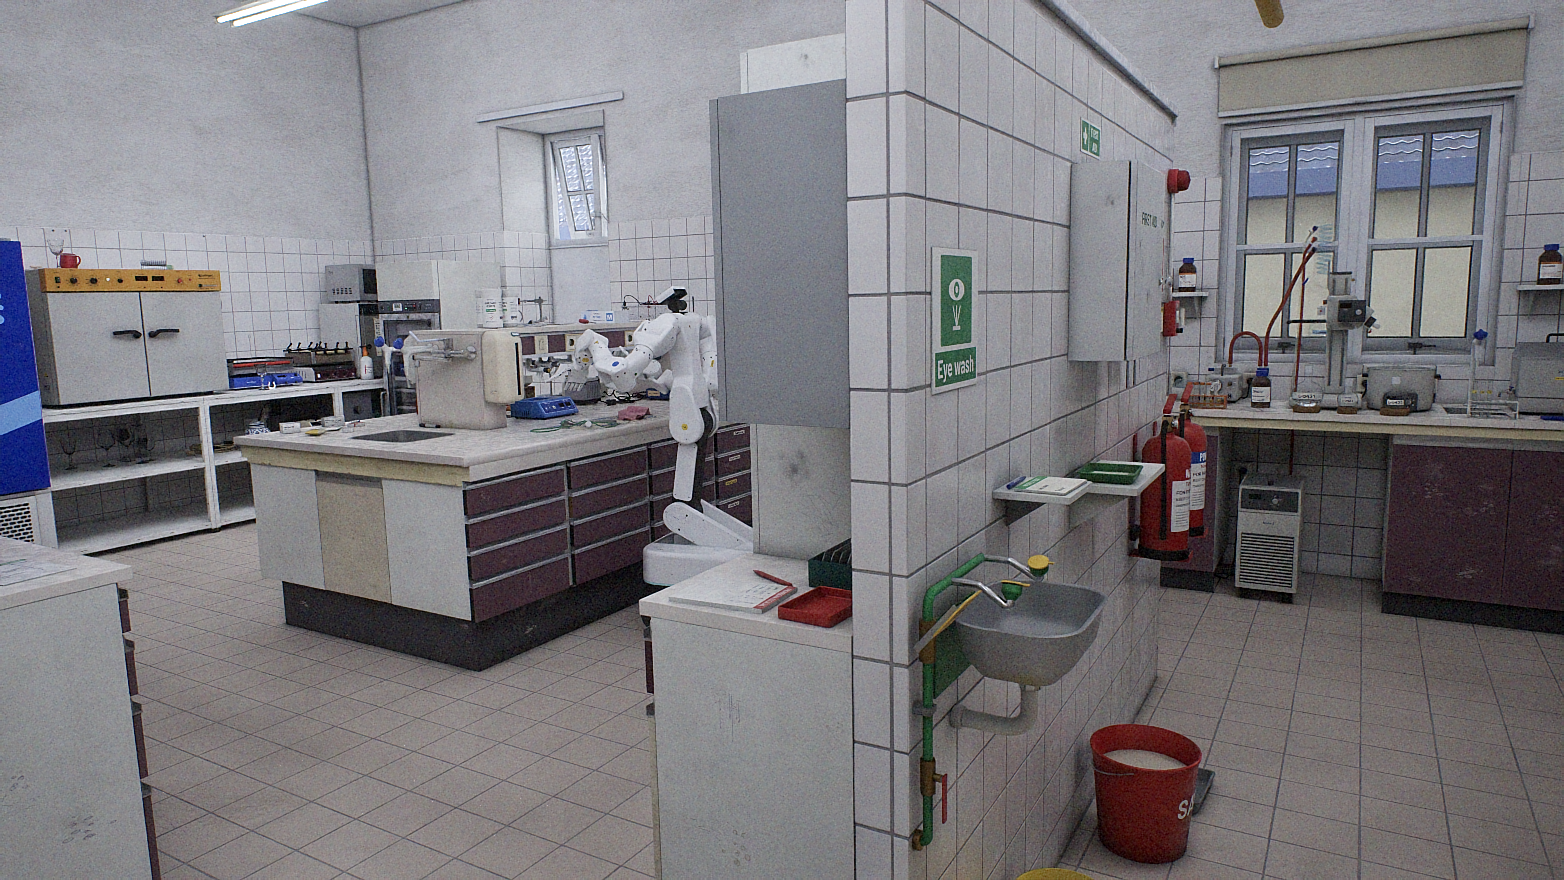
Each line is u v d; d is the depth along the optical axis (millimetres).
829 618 1682
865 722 1648
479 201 7742
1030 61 1991
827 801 1710
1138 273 2294
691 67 6577
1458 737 3180
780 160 1600
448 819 2822
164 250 6977
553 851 2647
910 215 1508
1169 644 4085
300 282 7887
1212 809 2778
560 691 3740
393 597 4080
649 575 4318
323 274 8058
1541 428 3962
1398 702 3460
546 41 7186
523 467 3978
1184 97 5070
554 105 7197
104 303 5990
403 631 4171
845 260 1564
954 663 1771
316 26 7898
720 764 1823
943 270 1629
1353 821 2696
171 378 6353
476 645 3943
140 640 4430
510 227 7713
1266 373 4625
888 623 1601
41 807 2077
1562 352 4122
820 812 1721
